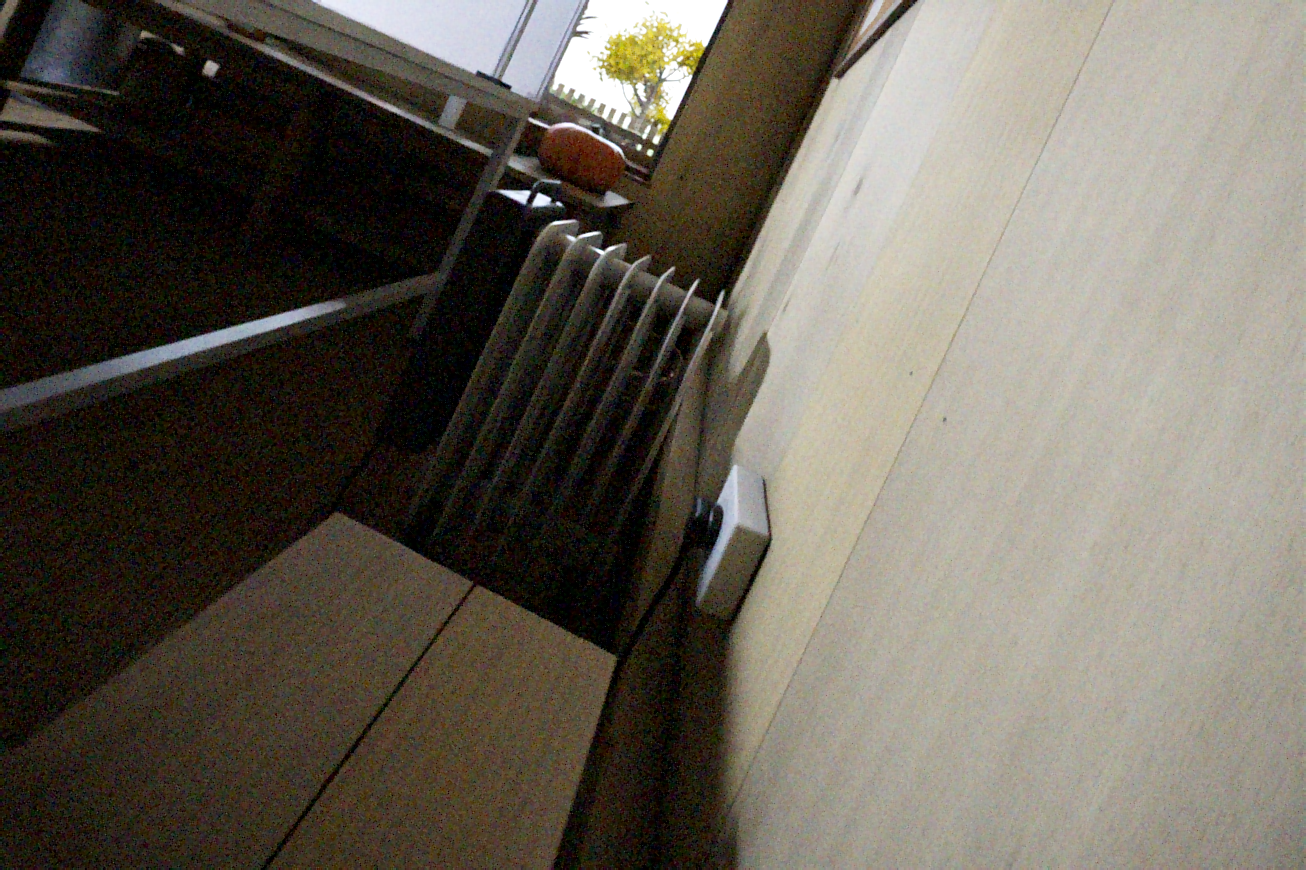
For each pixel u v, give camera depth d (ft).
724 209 6.202
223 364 2.958
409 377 2.135
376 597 0.810
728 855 0.836
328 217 4.538
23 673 1.495
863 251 1.608
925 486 0.777
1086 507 0.515
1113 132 0.730
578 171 4.886
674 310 2.260
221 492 2.252
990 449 0.681
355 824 0.573
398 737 0.660
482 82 3.177
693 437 2.907
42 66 5.013
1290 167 0.474
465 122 5.233
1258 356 0.430
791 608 1.009
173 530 2.025
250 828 0.538
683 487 2.409
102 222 3.732
